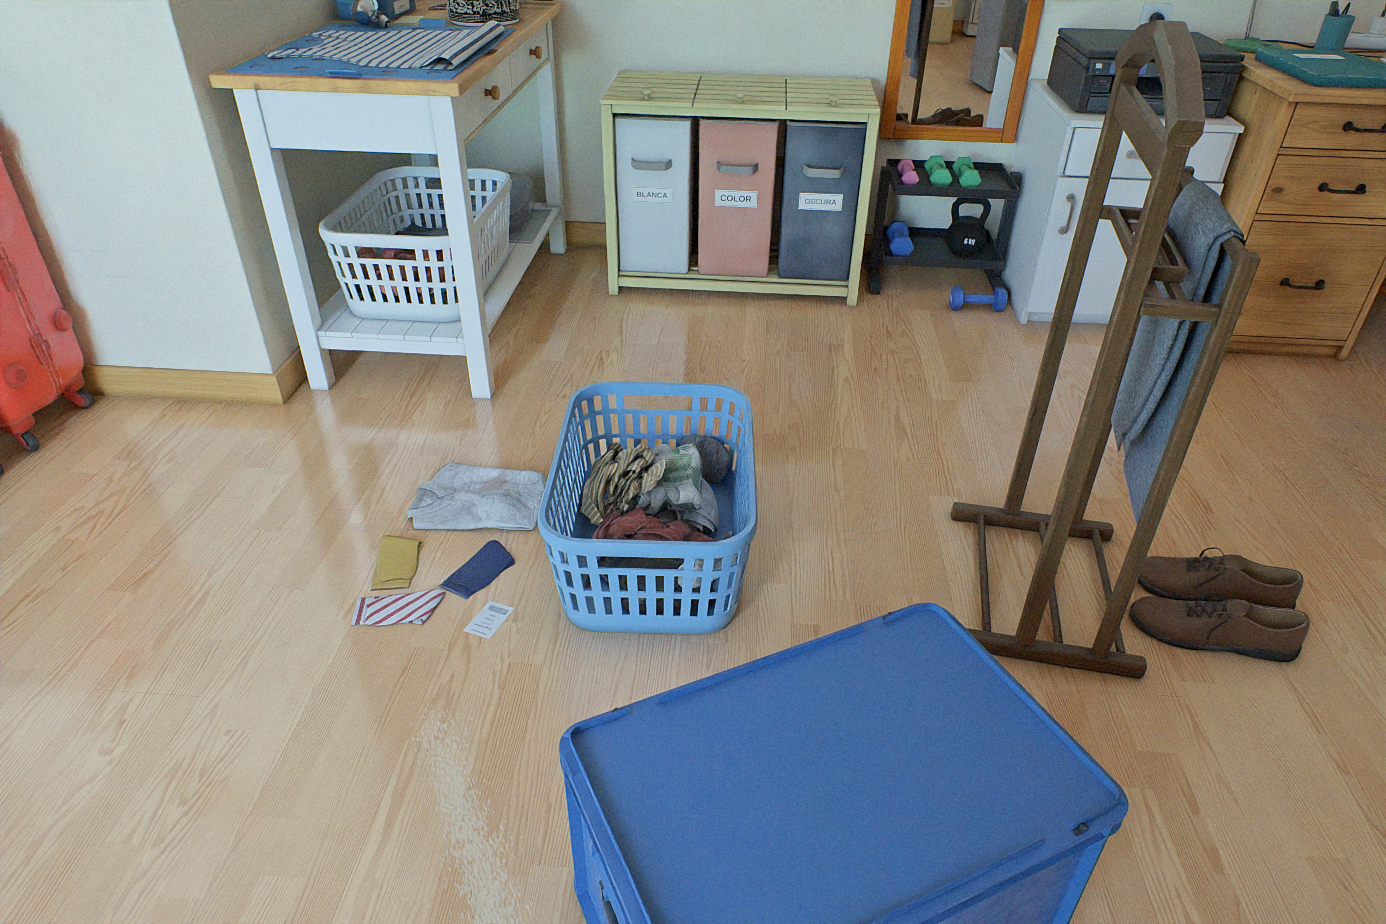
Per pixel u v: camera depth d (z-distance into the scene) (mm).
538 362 2616
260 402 2404
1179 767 1519
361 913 1294
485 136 3155
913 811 1078
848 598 1838
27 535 1954
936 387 2538
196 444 2247
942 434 2342
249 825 1403
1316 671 1699
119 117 2016
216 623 1752
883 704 1209
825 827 1059
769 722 1181
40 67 1967
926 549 1967
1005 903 1103
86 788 1451
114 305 2286
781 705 1205
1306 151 2380
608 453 1968
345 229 2468
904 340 2767
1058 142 2600
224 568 1880
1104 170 1581
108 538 1951
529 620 1773
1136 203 2615
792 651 1271
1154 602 1776
